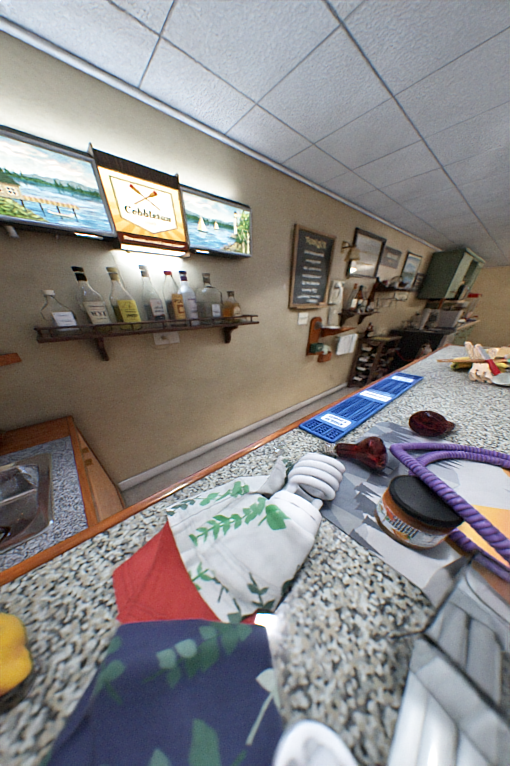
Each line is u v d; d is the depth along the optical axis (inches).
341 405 22.15
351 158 40.92
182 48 22.96
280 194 45.82
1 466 26.41
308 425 18.39
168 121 30.59
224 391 60.35
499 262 157.02
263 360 65.06
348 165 43.03
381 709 5.73
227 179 38.36
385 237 78.08
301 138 35.81
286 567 7.73
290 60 24.18
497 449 15.63
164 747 5.04
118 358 39.69
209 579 7.94
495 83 27.00
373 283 86.90
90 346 36.20
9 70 21.88
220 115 31.24
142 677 5.76
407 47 23.05
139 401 45.83
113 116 27.32
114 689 5.60
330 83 26.78
